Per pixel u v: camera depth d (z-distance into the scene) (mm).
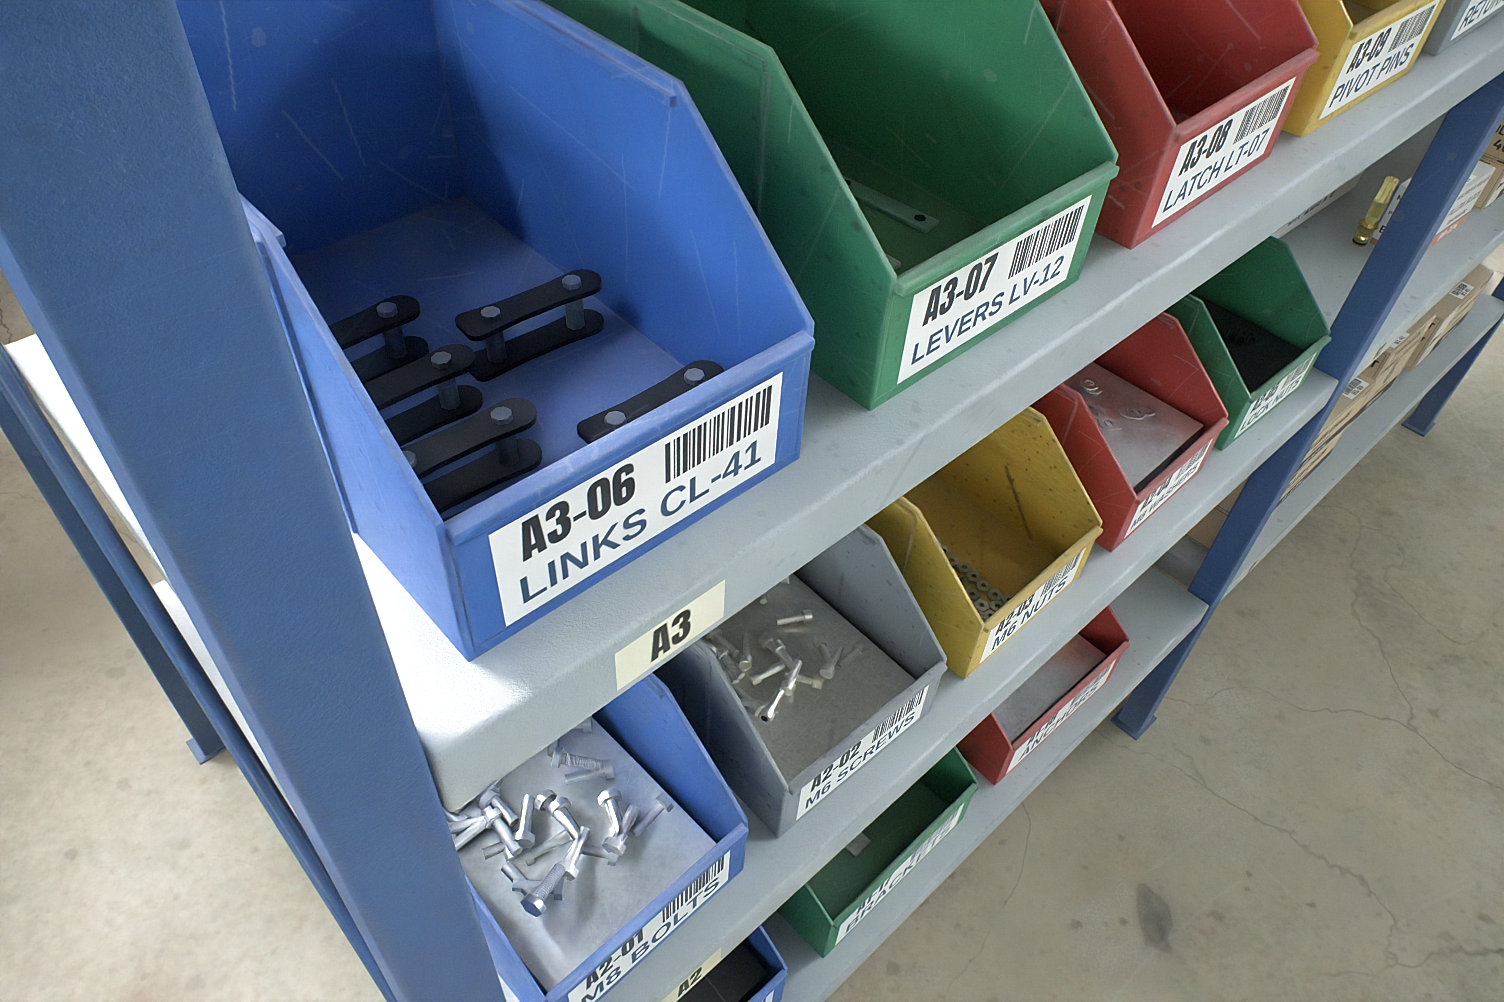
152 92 161
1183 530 928
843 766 696
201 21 403
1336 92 625
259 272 190
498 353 434
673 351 447
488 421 383
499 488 392
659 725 652
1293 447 1131
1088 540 803
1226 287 1056
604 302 472
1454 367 1929
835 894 1032
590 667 352
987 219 534
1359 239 1226
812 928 975
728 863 645
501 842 648
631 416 388
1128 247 535
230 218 180
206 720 1392
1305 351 982
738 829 627
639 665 374
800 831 695
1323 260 1207
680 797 689
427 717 329
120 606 1201
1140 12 622
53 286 167
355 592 252
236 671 241
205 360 192
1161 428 913
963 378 458
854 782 722
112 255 170
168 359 187
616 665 362
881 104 550
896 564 776
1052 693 1160
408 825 325
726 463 382
